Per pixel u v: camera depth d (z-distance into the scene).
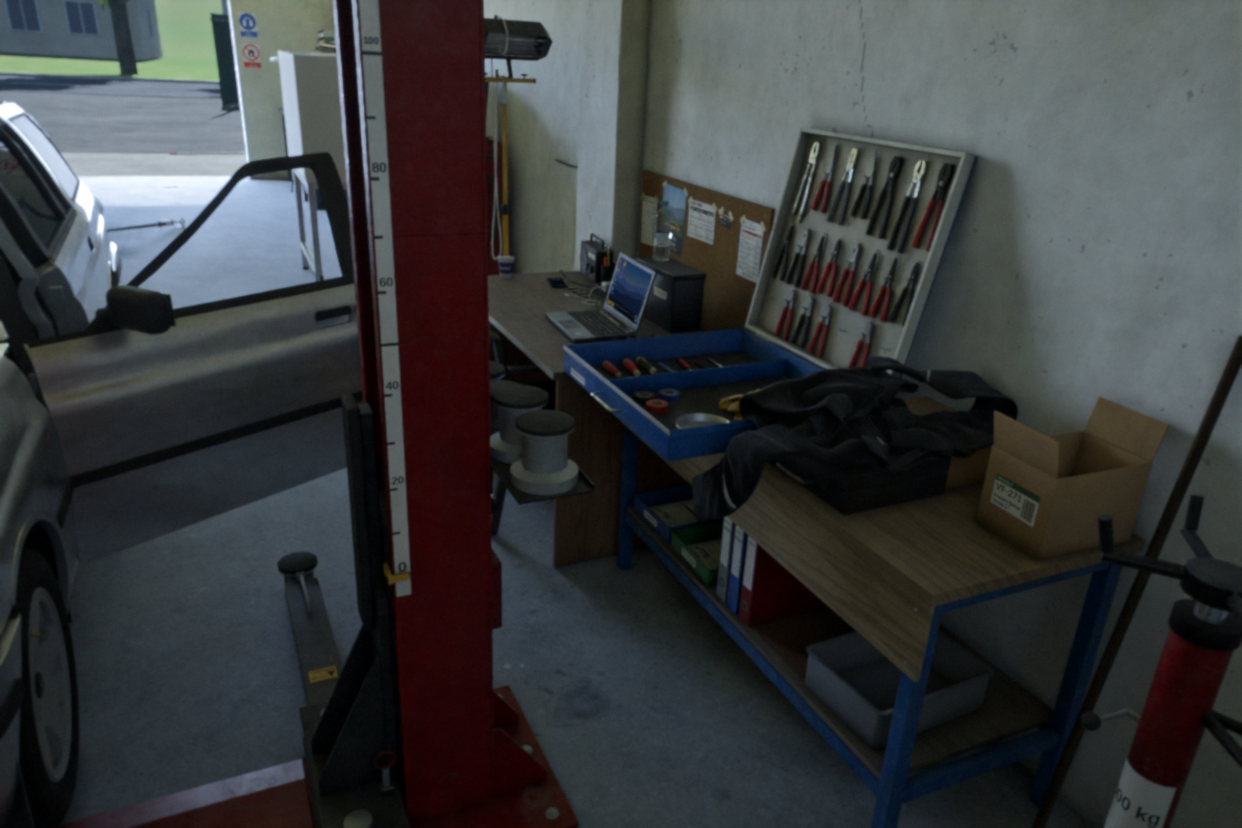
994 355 2.327
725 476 2.111
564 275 4.115
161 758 2.294
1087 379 2.089
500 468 1.839
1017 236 2.217
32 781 1.821
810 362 3.047
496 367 2.142
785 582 2.496
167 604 2.898
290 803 2.142
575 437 3.031
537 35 3.912
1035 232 2.169
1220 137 1.764
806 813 2.223
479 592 1.952
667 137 3.762
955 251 2.403
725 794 2.266
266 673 2.609
